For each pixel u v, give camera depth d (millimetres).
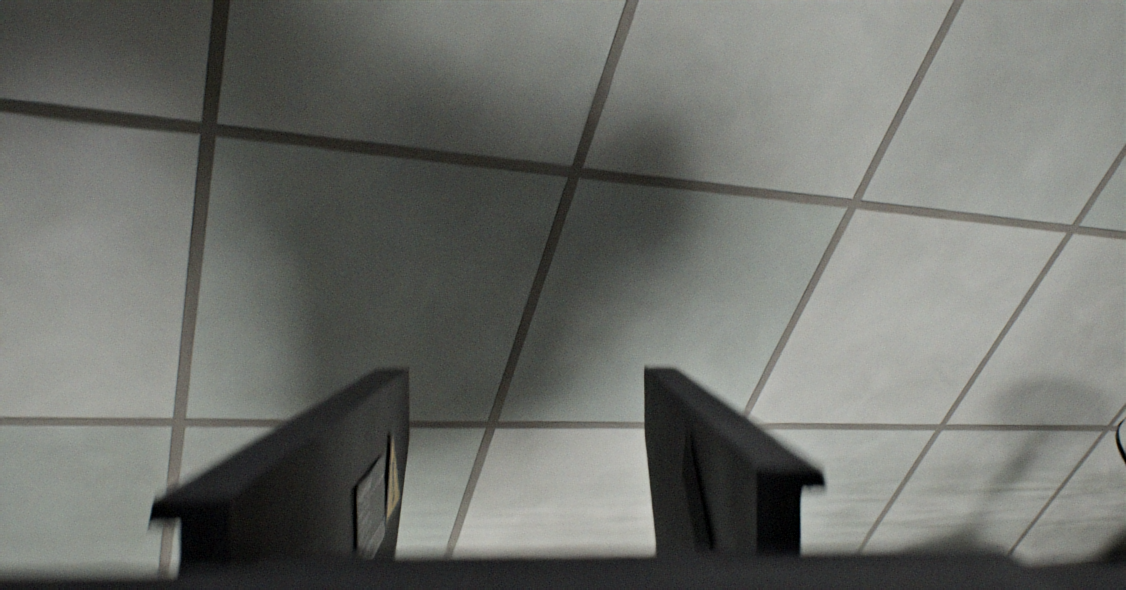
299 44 236
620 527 388
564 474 359
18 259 248
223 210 256
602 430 351
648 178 289
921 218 332
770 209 310
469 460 340
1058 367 408
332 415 92
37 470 290
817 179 308
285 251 269
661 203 296
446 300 295
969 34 291
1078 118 324
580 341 321
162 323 272
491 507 359
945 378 390
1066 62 308
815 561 63
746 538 70
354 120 252
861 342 362
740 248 316
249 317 279
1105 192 350
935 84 299
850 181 313
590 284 308
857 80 289
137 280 262
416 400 316
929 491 437
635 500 381
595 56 260
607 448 357
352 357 298
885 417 394
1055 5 293
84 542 313
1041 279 370
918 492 435
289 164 254
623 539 394
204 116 240
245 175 252
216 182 251
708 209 303
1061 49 304
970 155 321
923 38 287
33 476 291
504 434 337
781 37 273
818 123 295
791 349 353
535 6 247
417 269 285
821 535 434
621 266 307
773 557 64
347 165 259
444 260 286
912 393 390
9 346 263
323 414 93
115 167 241
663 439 117
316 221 266
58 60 222
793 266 328
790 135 295
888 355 371
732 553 65
